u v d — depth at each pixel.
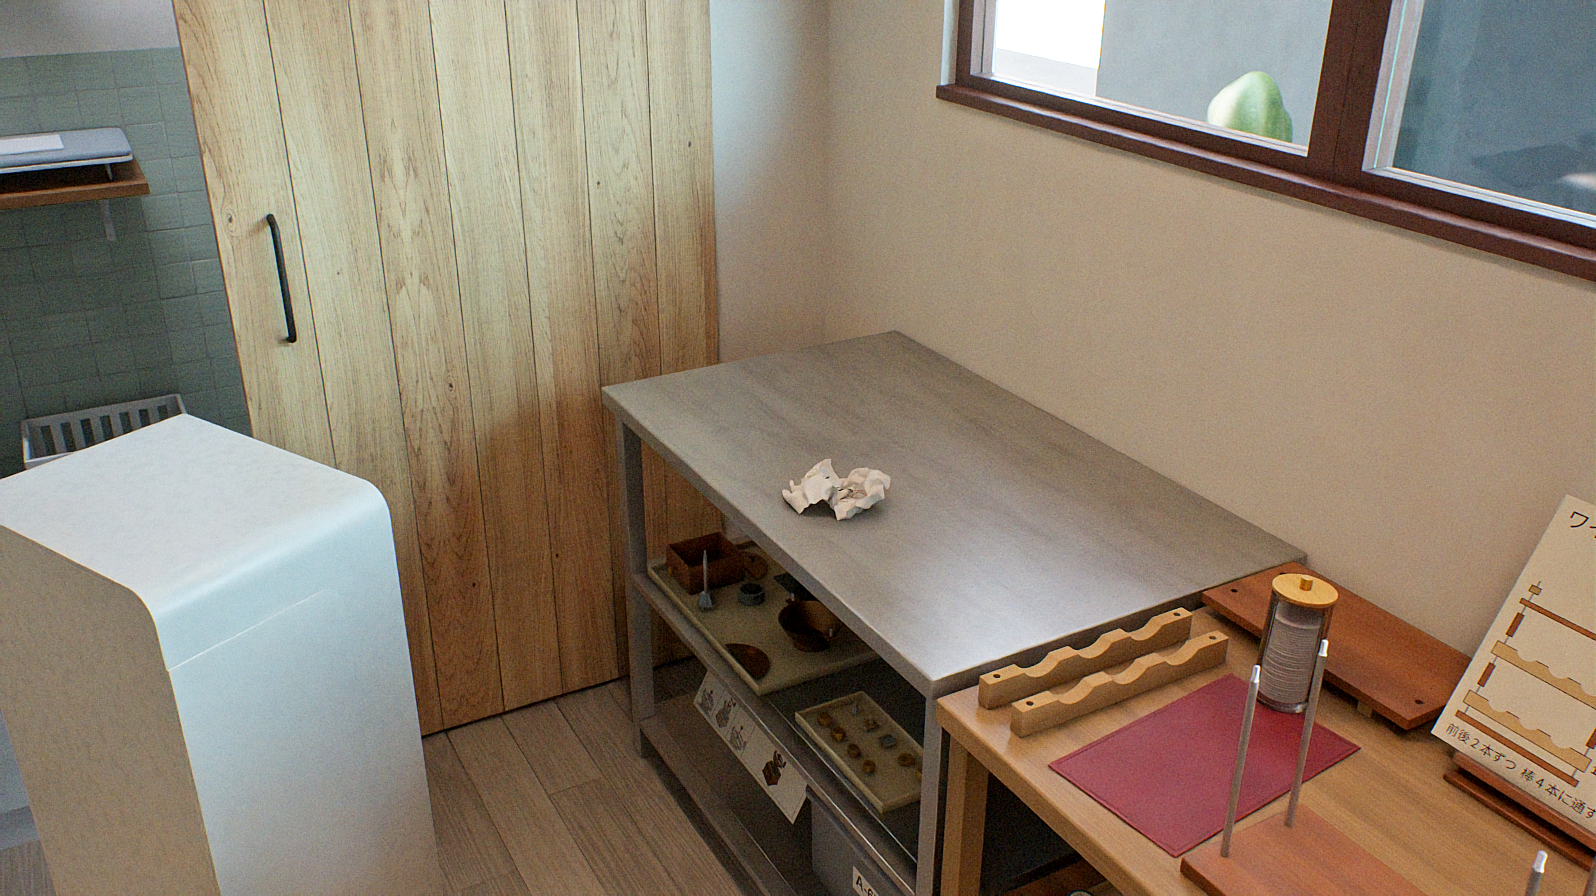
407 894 2.185
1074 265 2.204
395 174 2.357
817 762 2.060
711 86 2.588
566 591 2.857
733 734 2.604
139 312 3.875
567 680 2.945
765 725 2.145
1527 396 1.550
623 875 2.459
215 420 4.096
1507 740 1.437
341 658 1.939
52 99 3.572
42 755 2.051
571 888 2.428
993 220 2.371
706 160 2.641
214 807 1.812
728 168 2.727
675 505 2.911
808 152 2.804
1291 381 1.852
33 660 1.938
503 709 2.891
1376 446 1.750
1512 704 1.443
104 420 3.938
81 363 3.850
